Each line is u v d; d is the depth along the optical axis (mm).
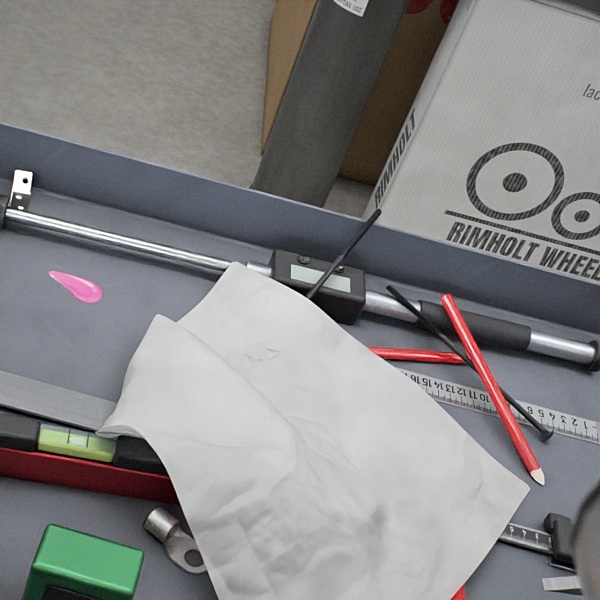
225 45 2749
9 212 854
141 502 721
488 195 2130
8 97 2319
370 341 904
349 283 901
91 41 2572
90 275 857
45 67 2439
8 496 693
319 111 2037
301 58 2024
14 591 648
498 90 1974
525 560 788
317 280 891
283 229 933
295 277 885
